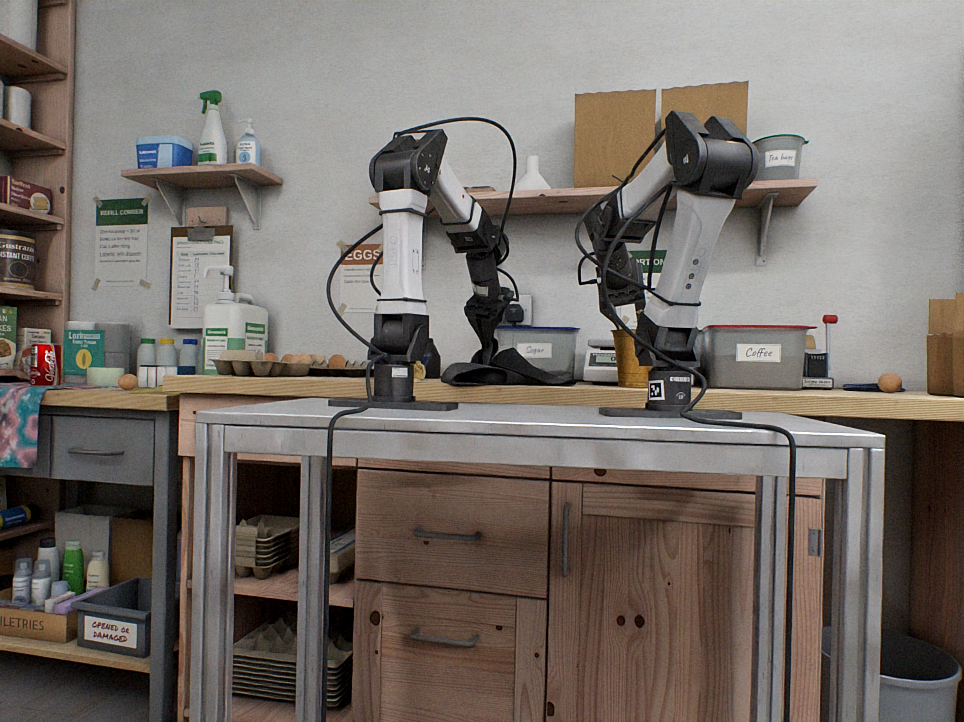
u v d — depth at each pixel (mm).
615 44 1800
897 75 1638
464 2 1902
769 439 758
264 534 1547
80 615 1689
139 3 2163
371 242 1968
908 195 1631
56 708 1699
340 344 1990
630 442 781
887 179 1642
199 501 855
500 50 1876
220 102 1994
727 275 1730
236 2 2078
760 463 761
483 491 1312
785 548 1181
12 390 1641
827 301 1673
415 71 1936
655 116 1775
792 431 760
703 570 1218
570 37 1829
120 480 1621
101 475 1634
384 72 1959
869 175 1652
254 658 1539
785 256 1697
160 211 2142
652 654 1239
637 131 1645
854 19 1661
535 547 1287
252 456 1435
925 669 1379
